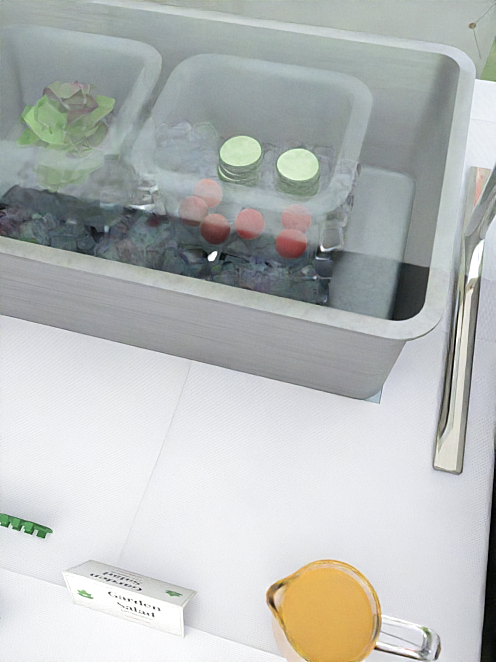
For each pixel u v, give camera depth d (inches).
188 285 16.47
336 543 18.59
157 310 18.93
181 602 16.32
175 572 18.26
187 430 20.57
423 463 19.80
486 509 19.02
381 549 18.47
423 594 17.80
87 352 22.19
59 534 18.91
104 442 20.41
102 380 21.60
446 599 17.72
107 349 22.24
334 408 20.85
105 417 20.87
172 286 16.46
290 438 20.34
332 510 19.10
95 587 16.47
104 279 18.04
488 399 20.90
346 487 19.46
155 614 16.64
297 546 18.57
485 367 21.52
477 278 23.10
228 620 17.56
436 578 18.01
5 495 19.57
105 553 18.59
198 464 19.95
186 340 20.37
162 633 17.43
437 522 18.84
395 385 21.24
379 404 20.89
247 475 19.73
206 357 21.20
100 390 21.40
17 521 17.96
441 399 20.70
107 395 21.30
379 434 20.34
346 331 15.78
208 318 18.45
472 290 22.82
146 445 20.33
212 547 18.61
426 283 16.54
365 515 18.99
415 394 21.05
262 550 18.53
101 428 20.67
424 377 21.38
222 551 18.54
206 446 20.26
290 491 19.43
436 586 17.90
